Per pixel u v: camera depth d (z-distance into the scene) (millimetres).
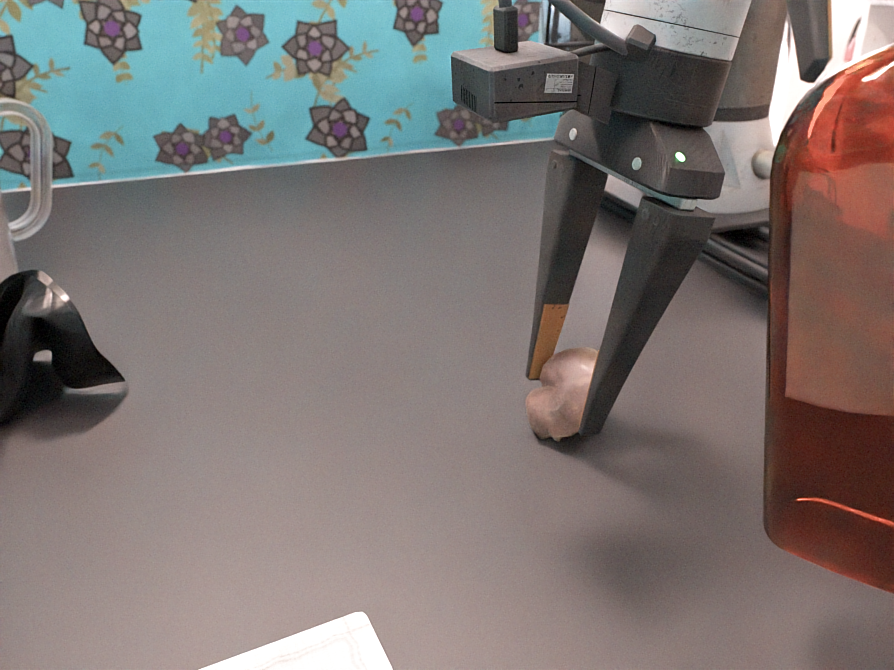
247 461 422
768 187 711
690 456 417
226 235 762
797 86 2943
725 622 315
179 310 603
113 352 542
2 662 305
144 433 449
